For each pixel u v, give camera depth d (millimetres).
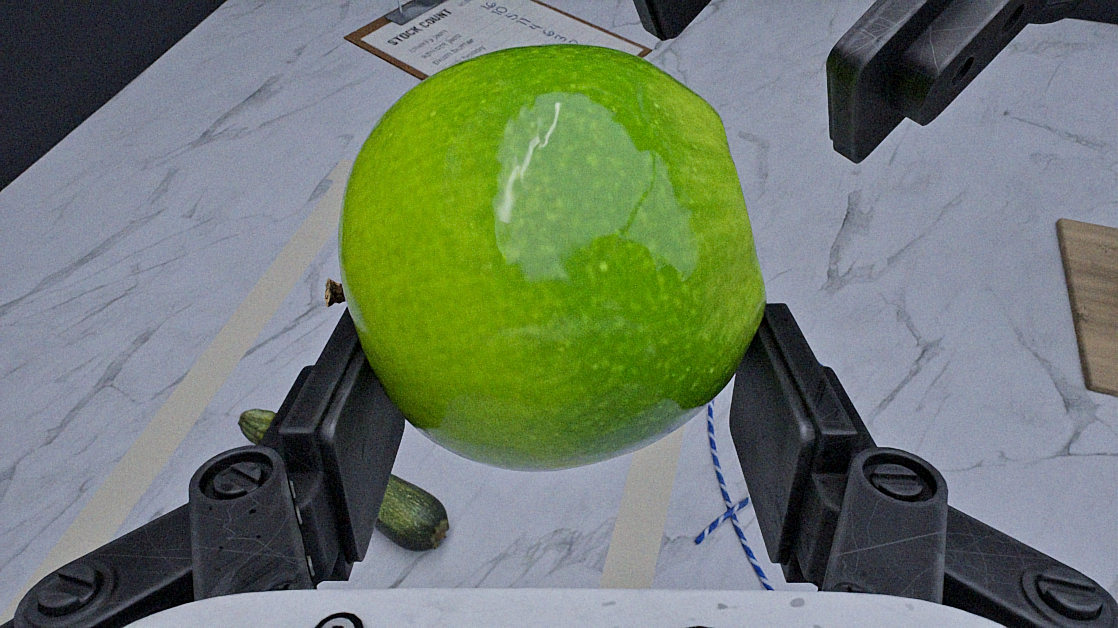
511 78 107
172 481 508
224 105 789
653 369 105
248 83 815
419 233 101
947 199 691
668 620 67
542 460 117
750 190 700
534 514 492
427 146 104
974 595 86
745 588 461
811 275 630
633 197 98
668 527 486
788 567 113
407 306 103
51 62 719
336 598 70
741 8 917
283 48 860
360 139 751
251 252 649
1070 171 716
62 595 83
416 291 102
